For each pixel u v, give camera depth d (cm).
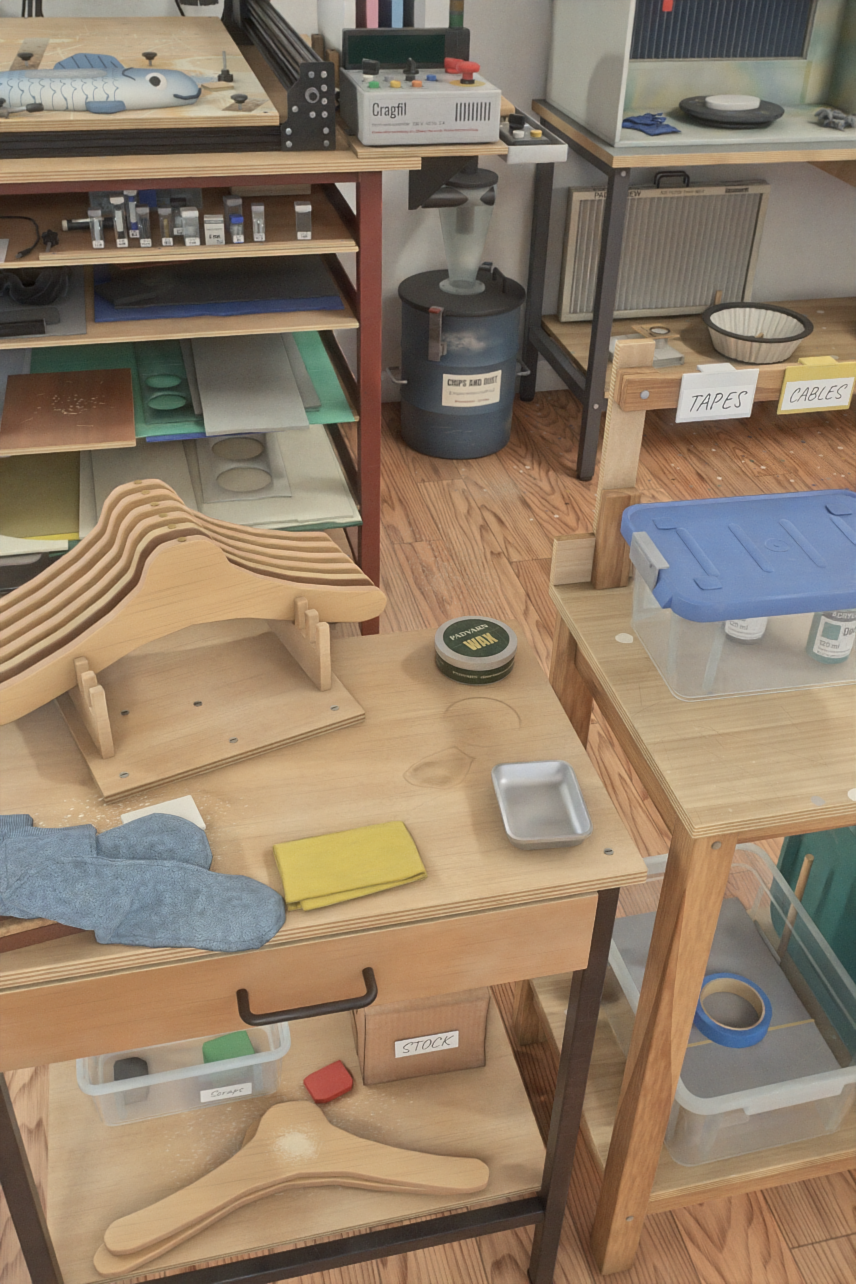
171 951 98.9
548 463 339.2
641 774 123.1
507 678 129.6
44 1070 175.5
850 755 114.4
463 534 305.5
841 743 115.9
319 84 194.2
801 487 331.5
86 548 124.4
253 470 244.7
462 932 105.8
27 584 124.0
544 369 376.1
